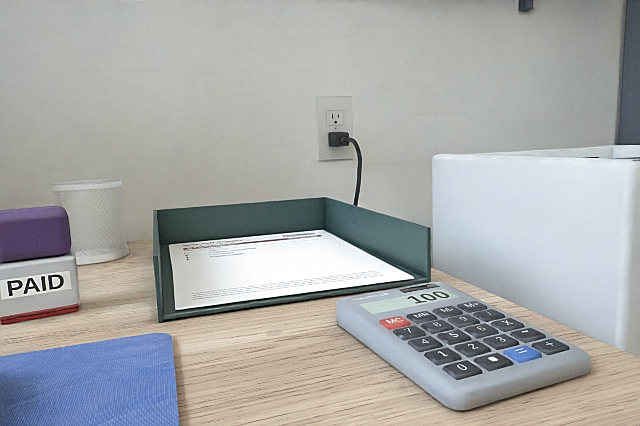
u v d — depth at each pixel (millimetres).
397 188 961
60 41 750
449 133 982
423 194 981
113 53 775
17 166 753
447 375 264
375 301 369
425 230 465
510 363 274
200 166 838
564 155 820
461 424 242
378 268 502
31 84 745
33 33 738
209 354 333
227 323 389
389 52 920
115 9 768
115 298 465
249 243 650
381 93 925
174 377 294
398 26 919
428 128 966
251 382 292
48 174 768
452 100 975
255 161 867
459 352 289
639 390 268
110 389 282
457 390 251
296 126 882
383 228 553
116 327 390
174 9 794
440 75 959
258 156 867
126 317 412
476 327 317
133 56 784
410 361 283
